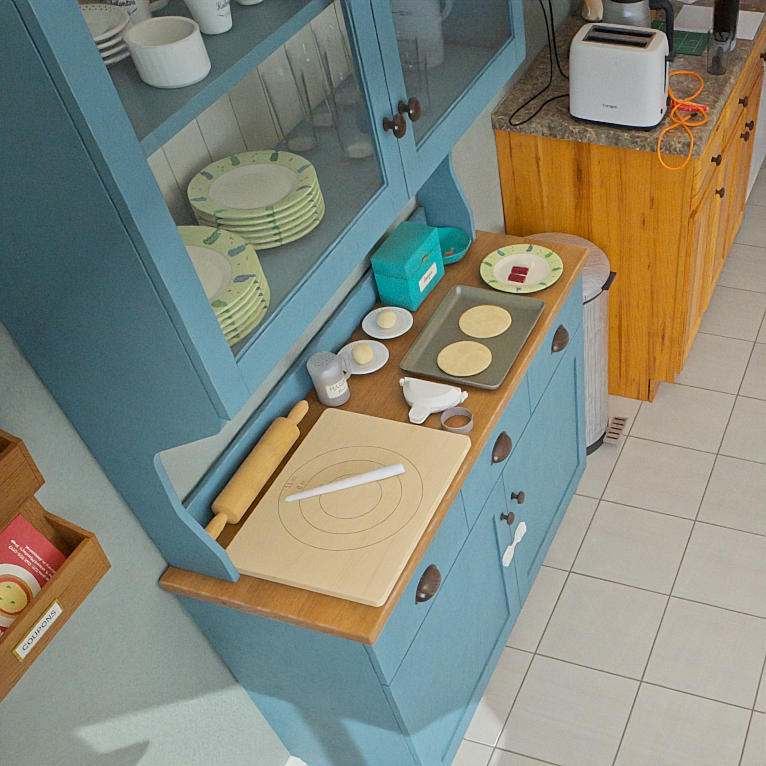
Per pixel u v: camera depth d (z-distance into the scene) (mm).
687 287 2678
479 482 1838
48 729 1397
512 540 2176
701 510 2775
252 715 1984
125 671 1537
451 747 2124
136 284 991
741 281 3478
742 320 3333
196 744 1801
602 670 2438
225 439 1641
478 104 1614
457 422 1772
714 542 2698
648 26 2338
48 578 1278
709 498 2805
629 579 2620
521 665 2450
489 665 2262
